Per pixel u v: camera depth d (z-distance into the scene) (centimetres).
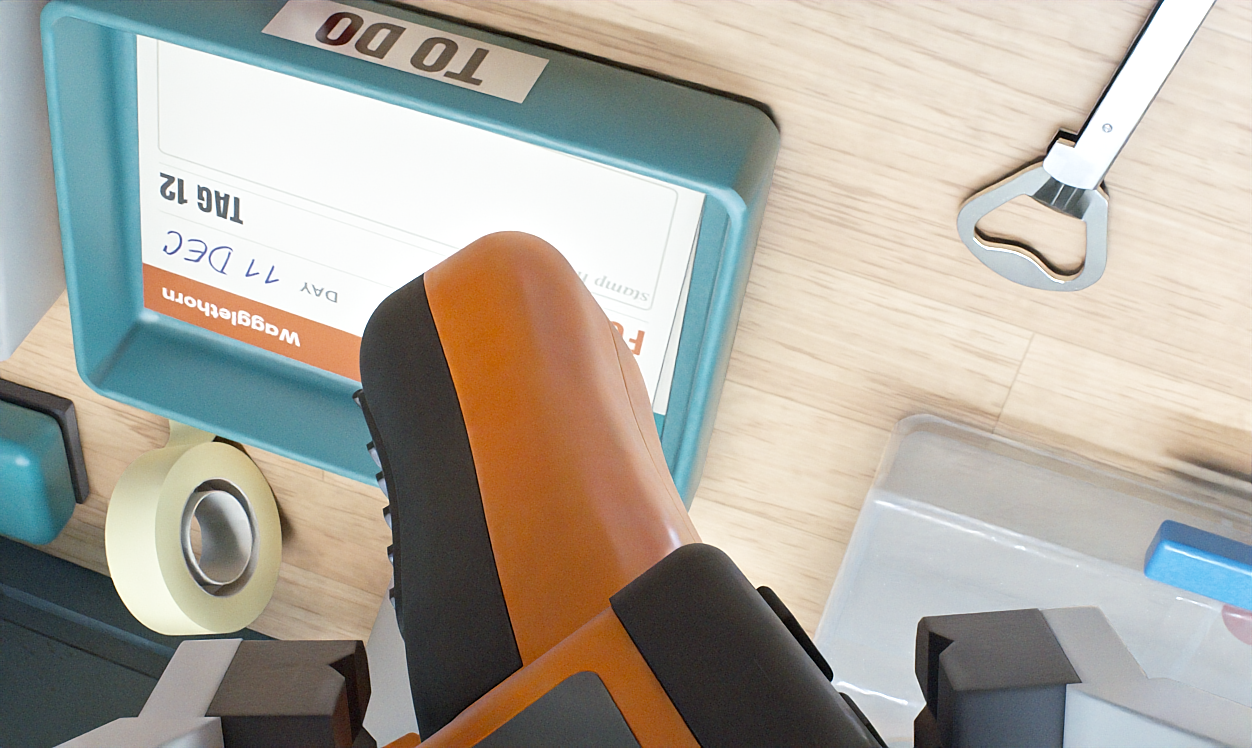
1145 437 40.8
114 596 57.8
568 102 36.8
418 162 40.4
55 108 39.4
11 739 53.1
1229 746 11.0
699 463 43.1
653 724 13.4
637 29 37.6
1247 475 40.6
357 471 44.7
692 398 39.5
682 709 13.3
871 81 36.7
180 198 43.4
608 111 36.8
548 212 40.3
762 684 13.0
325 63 36.7
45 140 43.5
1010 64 35.5
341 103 39.9
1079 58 34.9
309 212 42.5
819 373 42.5
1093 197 36.3
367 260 42.9
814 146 38.2
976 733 12.5
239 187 42.6
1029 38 35.0
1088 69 35.0
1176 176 36.0
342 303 44.2
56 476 51.6
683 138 36.4
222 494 49.8
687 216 39.2
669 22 37.2
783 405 43.5
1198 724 11.4
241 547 50.5
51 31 38.0
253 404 45.9
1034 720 12.4
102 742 11.8
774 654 13.3
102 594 57.8
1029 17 34.7
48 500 51.6
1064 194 36.5
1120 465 41.5
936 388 41.7
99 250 43.8
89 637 56.7
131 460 52.8
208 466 49.2
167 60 40.6
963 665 12.8
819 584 47.4
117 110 42.3
